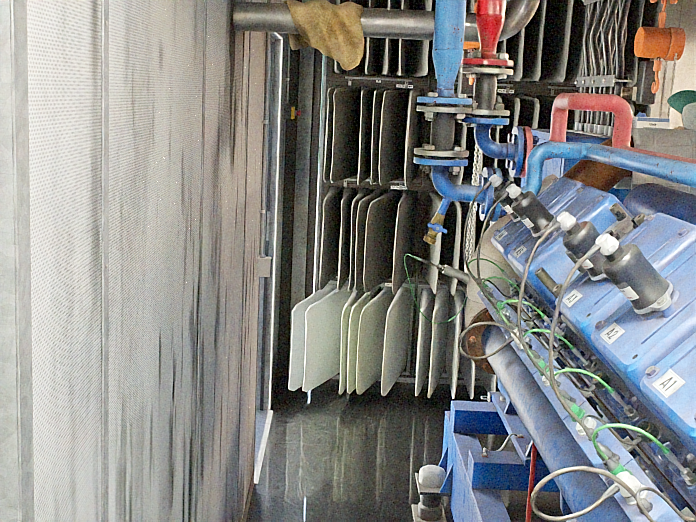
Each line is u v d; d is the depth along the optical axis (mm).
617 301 1411
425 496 3941
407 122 5073
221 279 2673
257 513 3968
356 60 2653
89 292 1219
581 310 1473
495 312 2094
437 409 5397
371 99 5344
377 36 2702
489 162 5230
